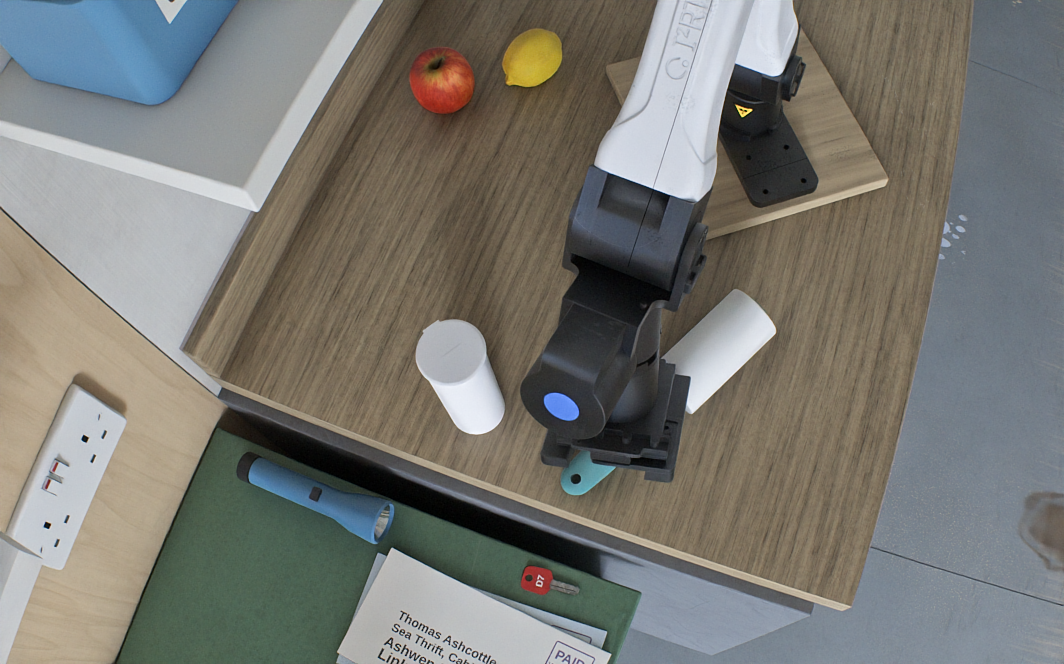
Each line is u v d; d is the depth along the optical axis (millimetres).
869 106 881
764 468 755
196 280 775
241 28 458
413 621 788
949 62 896
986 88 1939
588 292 563
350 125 921
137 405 741
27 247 555
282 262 874
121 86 427
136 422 747
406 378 816
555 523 794
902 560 1571
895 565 1569
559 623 779
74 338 634
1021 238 1787
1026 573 1528
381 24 907
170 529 850
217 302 796
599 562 890
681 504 751
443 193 885
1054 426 1628
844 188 831
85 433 664
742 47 692
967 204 1828
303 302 855
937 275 1774
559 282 837
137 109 445
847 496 739
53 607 683
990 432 1640
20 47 420
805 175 829
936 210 830
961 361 1701
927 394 1683
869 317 796
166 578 825
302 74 440
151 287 713
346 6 456
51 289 592
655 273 539
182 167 427
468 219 871
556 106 912
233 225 805
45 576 664
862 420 762
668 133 504
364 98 930
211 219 767
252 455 840
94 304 646
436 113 922
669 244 526
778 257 827
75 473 663
